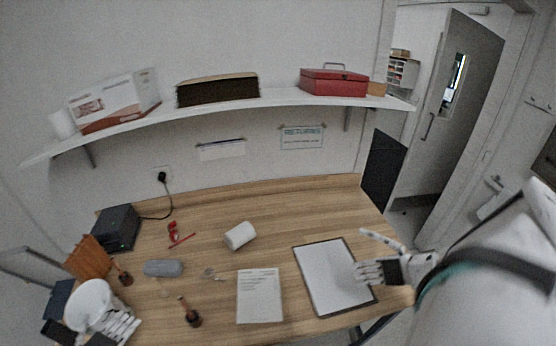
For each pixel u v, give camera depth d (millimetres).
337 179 1101
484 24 1028
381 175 1396
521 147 879
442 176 2094
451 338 74
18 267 722
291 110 810
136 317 654
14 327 626
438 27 1538
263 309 681
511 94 743
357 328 1279
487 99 890
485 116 952
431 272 123
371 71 708
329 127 892
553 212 81
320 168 1055
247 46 594
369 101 586
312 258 816
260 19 527
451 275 104
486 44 950
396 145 1289
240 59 626
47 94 490
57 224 933
